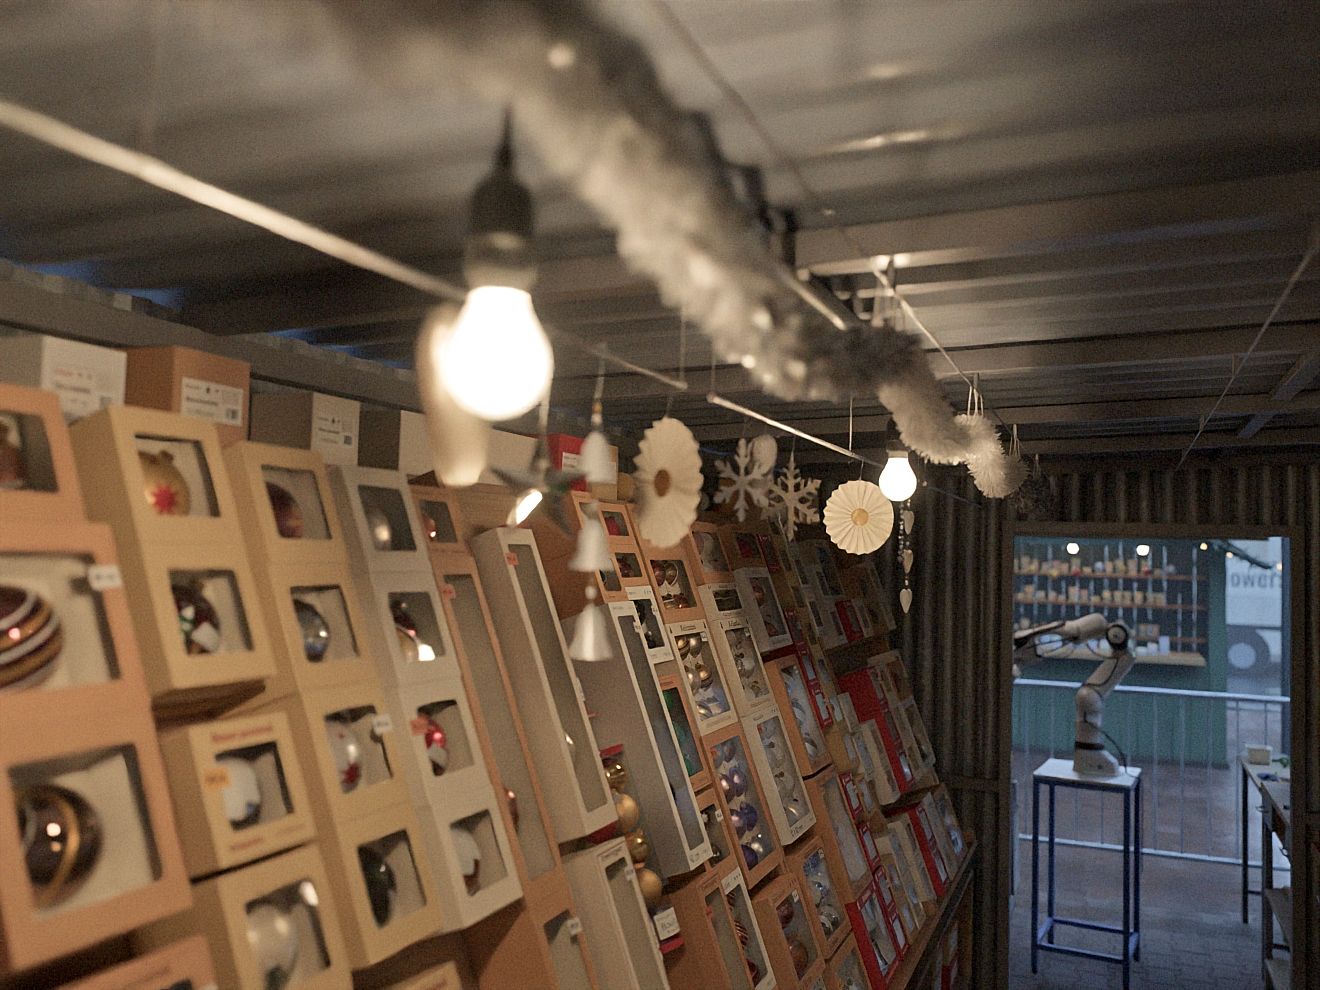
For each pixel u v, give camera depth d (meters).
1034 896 5.051
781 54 0.828
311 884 1.062
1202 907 6.075
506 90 0.466
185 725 1.119
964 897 3.790
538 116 0.485
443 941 1.351
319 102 0.931
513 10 0.426
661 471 1.198
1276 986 4.584
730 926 1.869
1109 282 1.513
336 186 1.134
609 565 1.023
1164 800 8.792
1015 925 5.687
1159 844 7.412
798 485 4.417
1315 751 3.775
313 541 1.219
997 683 4.159
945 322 1.734
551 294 1.351
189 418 1.115
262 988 0.945
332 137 0.980
